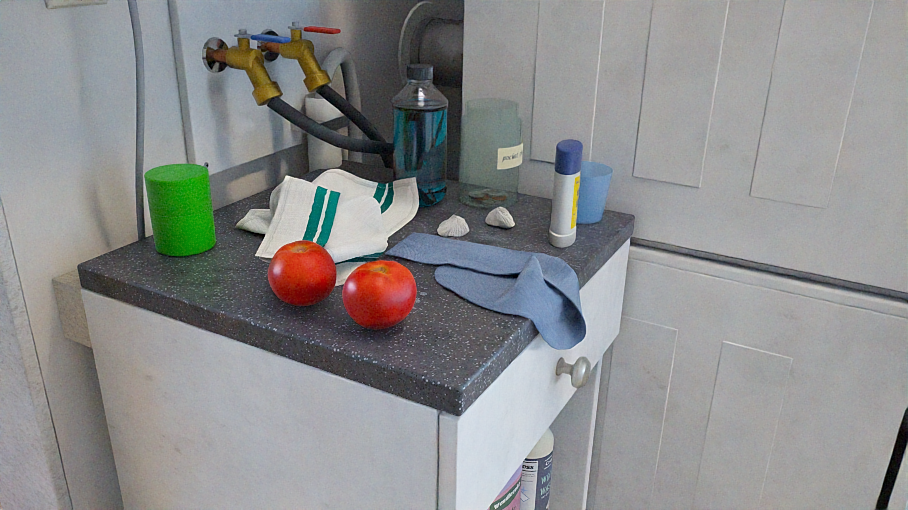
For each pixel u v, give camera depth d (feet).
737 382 3.230
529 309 2.320
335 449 2.264
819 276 2.960
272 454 2.422
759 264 3.056
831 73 2.661
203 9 2.969
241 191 3.441
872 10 2.542
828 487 3.199
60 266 2.720
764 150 2.856
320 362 2.164
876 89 2.615
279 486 2.463
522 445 2.509
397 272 2.159
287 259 2.230
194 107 3.033
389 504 2.232
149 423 2.710
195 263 2.615
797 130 2.777
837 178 2.772
